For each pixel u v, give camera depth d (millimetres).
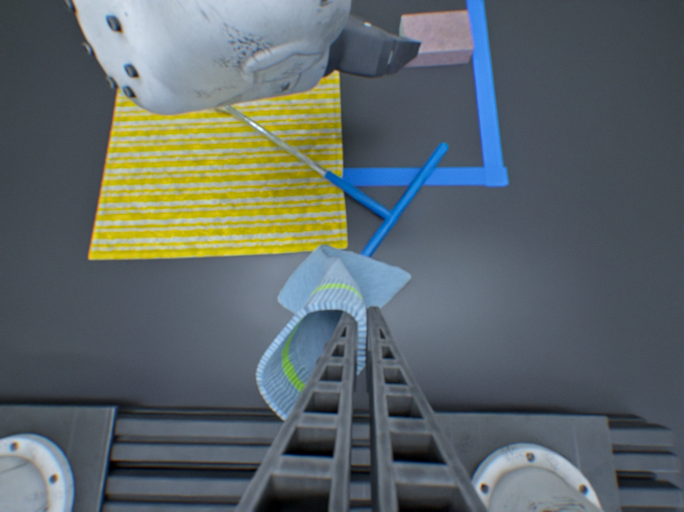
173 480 276
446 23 396
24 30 436
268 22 88
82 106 408
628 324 336
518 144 385
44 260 364
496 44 417
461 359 331
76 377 335
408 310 344
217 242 360
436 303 345
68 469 271
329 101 398
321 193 371
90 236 369
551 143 384
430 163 365
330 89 402
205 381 331
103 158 391
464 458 270
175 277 356
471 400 323
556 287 346
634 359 328
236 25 88
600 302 342
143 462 304
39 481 259
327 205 367
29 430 281
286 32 93
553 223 362
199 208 370
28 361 339
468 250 357
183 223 366
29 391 332
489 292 346
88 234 370
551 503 214
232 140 388
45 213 376
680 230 357
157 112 154
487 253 356
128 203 373
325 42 109
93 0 119
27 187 384
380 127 393
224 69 110
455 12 399
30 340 344
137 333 344
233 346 339
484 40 418
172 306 349
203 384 331
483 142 386
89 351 340
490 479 258
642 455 274
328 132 388
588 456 269
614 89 399
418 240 361
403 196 357
